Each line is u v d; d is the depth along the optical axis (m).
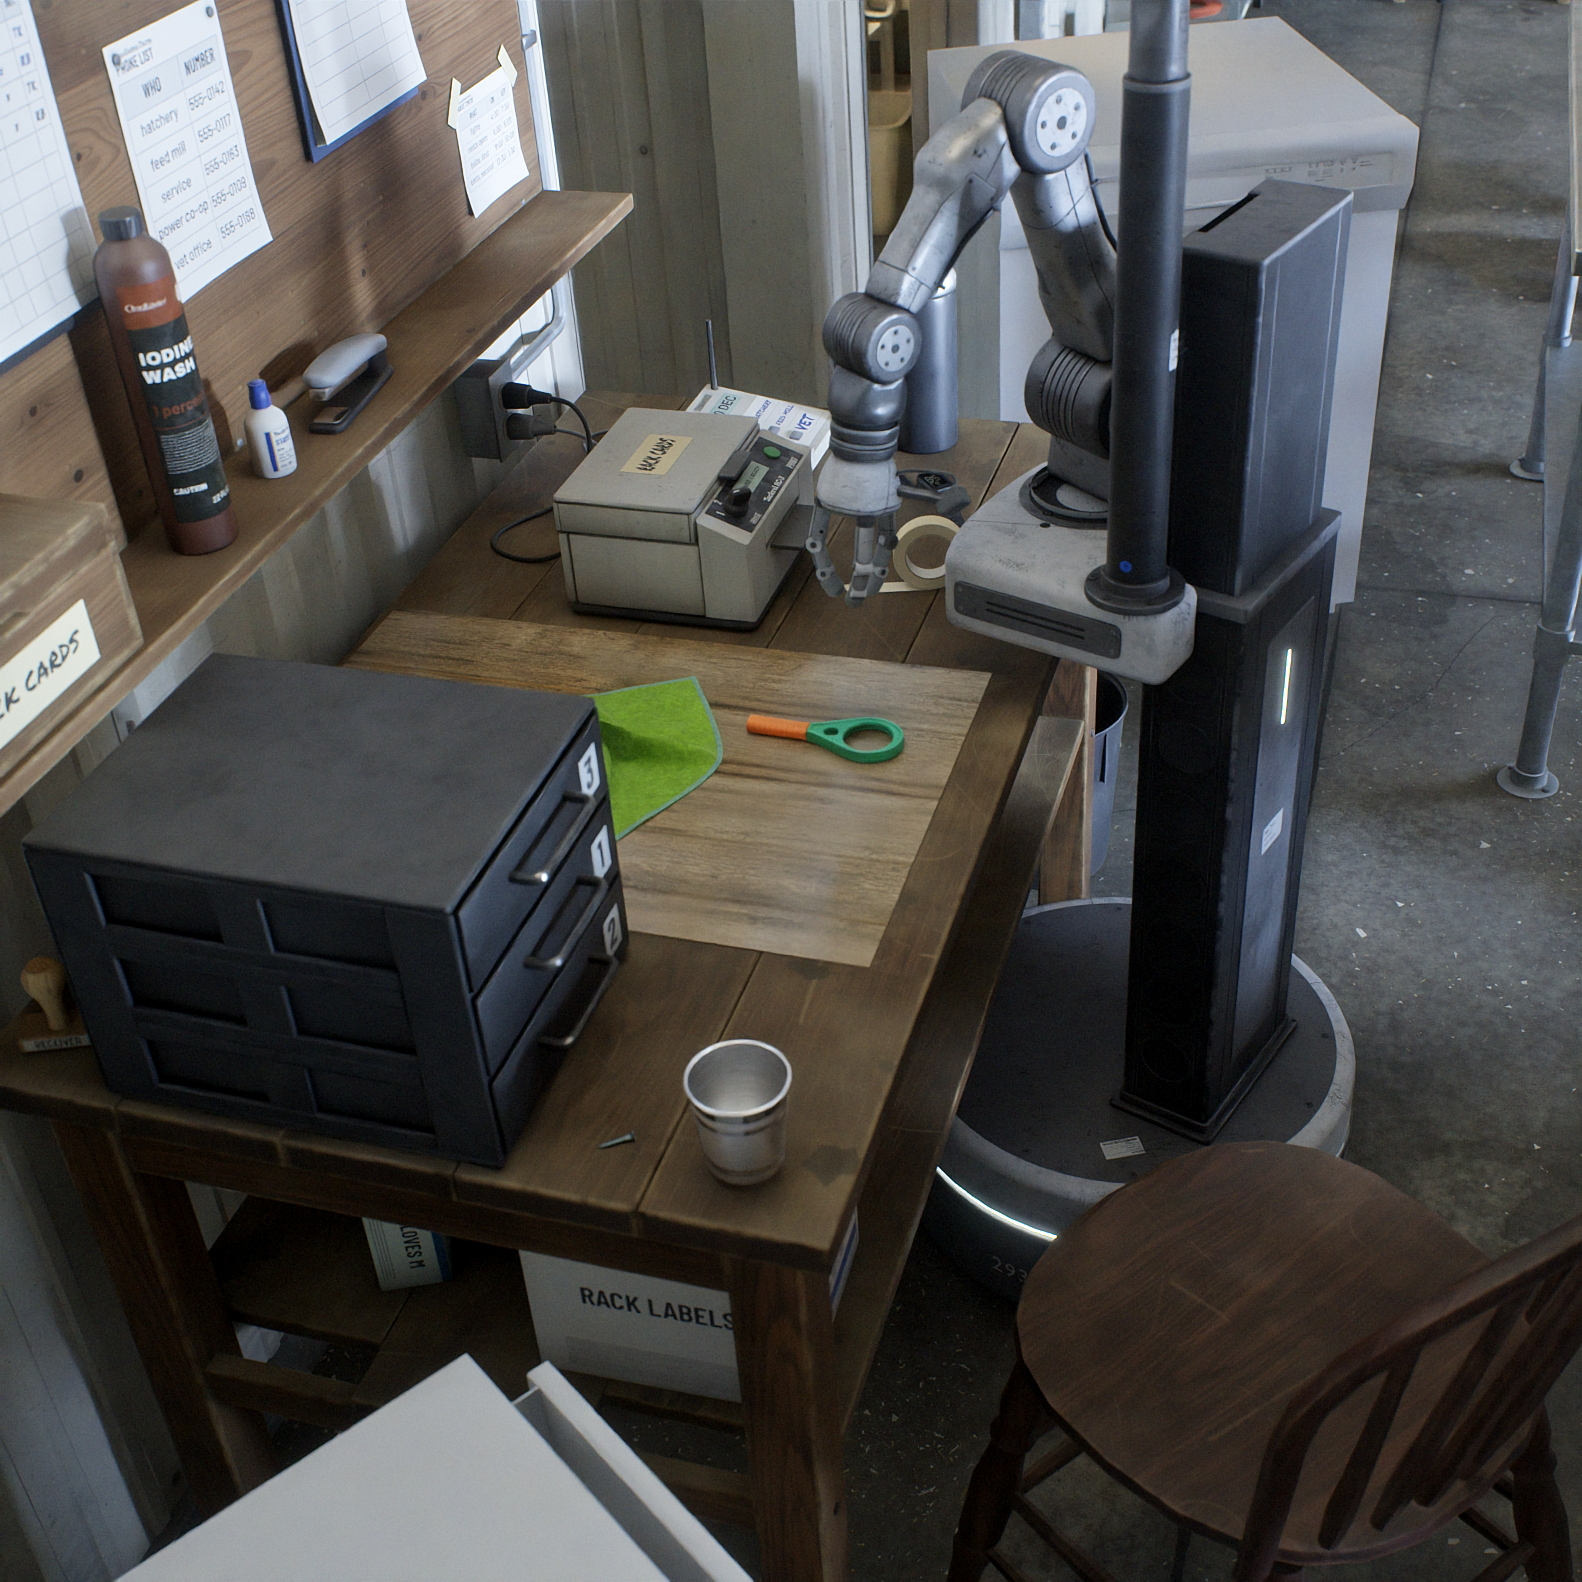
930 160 1.632
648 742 1.851
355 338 1.939
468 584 2.183
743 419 2.151
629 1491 1.343
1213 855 1.937
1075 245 1.737
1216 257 1.628
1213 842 1.930
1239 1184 1.827
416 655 2.063
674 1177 1.440
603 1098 1.511
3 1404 1.765
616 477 2.056
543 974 1.474
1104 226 1.763
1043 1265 1.756
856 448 1.705
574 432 2.320
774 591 2.095
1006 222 2.891
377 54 1.984
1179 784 1.917
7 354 1.514
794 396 3.694
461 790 1.423
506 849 1.383
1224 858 1.933
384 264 2.083
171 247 1.725
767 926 1.665
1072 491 1.943
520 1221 1.535
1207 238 1.652
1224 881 1.949
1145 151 1.531
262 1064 1.467
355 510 2.161
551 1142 1.477
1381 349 3.109
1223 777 1.881
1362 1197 1.801
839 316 1.672
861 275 3.868
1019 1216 2.157
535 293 2.167
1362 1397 1.636
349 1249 1.882
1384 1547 1.518
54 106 1.540
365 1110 1.473
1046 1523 1.795
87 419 1.649
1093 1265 1.758
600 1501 1.408
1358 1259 1.752
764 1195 1.420
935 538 2.201
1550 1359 1.414
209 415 1.656
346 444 1.860
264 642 2.006
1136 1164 2.122
